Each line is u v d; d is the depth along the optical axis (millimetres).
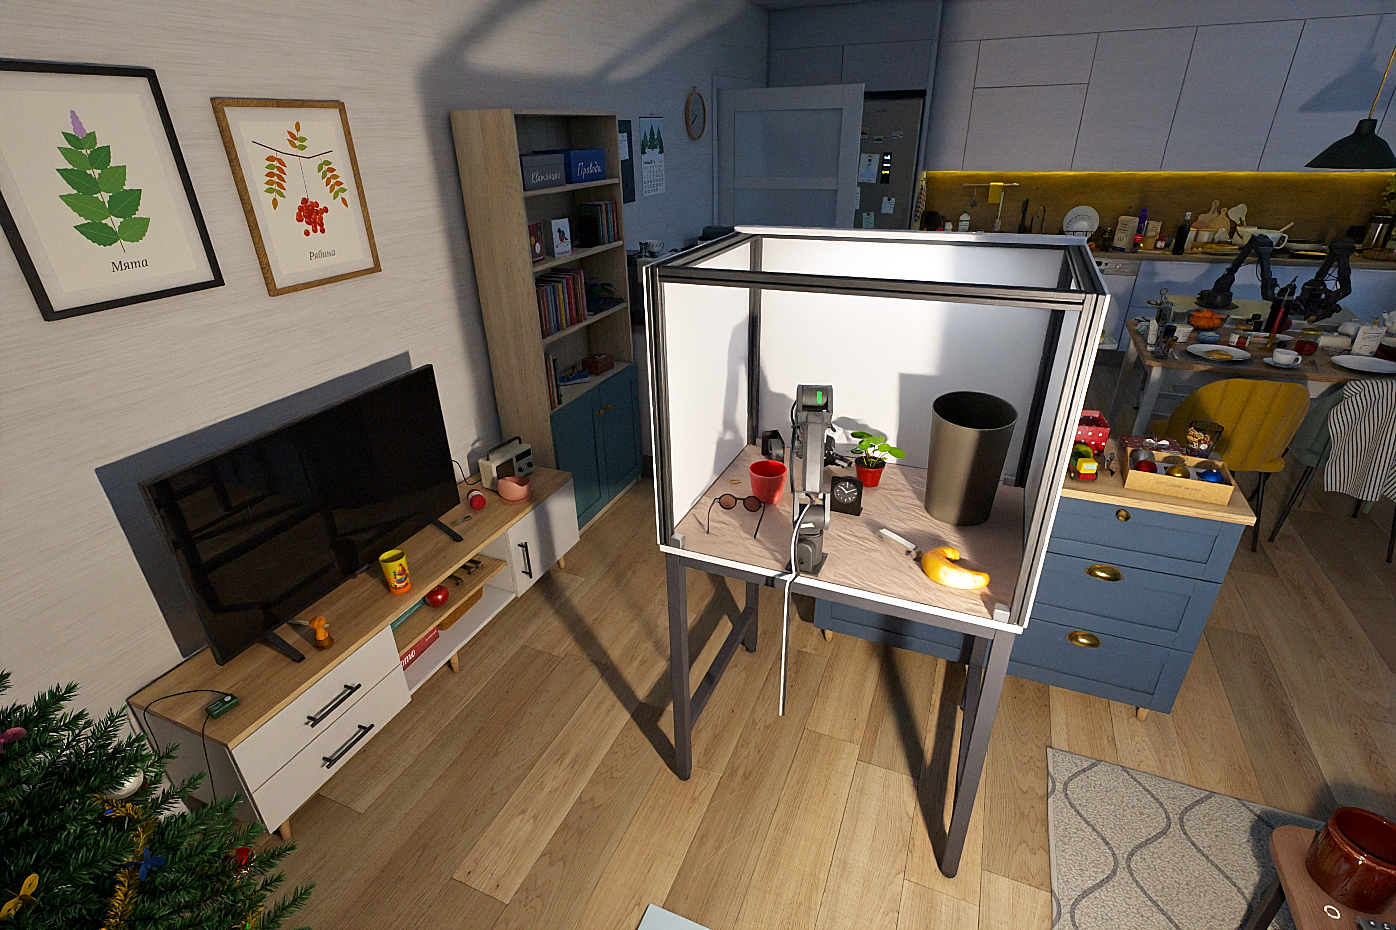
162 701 1822
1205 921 1714
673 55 4096
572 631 2769
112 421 1713
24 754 996
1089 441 2175
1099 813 1982
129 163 1650
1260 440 2933
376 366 2439
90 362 1651
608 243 3239
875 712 2354
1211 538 1922
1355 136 3007
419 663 2409
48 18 1482
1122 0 4780
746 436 2251
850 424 2121
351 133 2200
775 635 2722
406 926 1752
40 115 1486
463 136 2552
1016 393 1883
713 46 4589
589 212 3144
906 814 2005
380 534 2285
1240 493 1953
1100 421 2240
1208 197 5280
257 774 1780
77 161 1558
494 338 2903
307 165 2068
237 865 1293
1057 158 5311
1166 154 5040
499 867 1887
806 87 4518
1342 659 2532
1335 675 2463
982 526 1777
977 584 1524
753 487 1894
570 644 2700
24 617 1612
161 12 1671
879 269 1891
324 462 2039
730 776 2135
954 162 5595
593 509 3424
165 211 1737
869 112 5344
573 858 1906
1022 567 1365
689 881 1840
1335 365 3212
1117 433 4388
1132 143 5091
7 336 1503
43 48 1482
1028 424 1876
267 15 1902
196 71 1761
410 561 2394
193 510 1710
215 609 1803
